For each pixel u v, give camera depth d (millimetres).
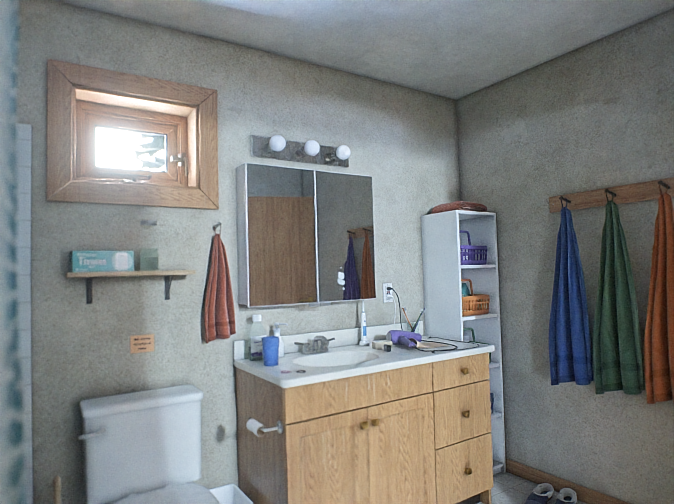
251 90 2406
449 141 3185
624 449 2306
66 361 1897
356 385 2022
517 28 2285
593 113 2438
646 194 2209
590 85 2451
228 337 2198
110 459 1792
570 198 2529
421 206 3012
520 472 2795
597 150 2422
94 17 2017
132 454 1836
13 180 937
